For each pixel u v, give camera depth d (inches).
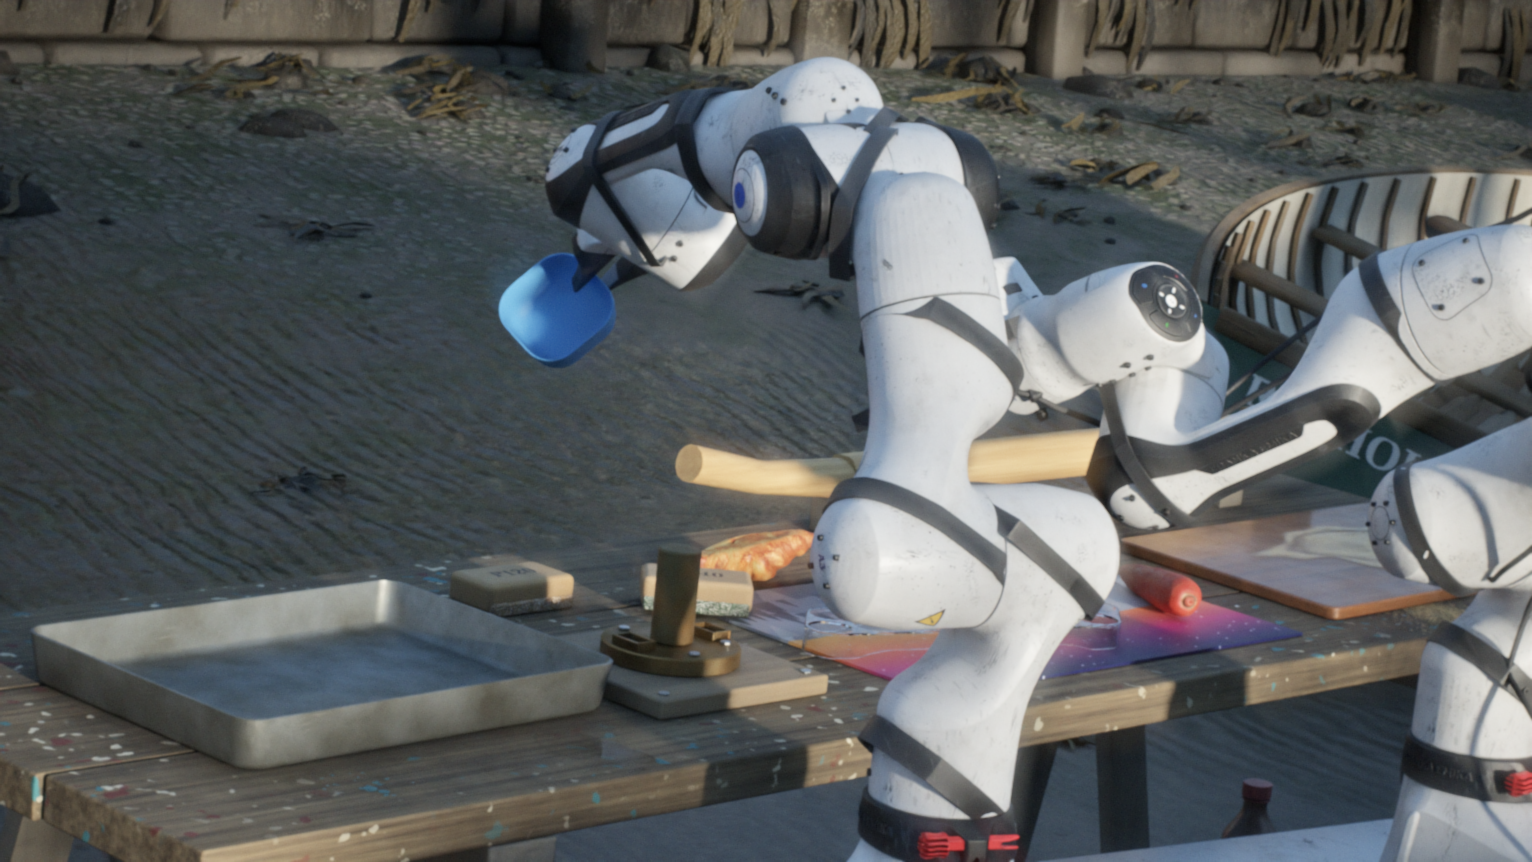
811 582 146.43
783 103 119.75
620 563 146.08
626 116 128.72
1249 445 117.42
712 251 131.27
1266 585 151.24
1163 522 120.36
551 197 131.31
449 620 130.67
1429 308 114.22
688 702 125.59
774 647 135.87
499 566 138.30
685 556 128.68
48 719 118.03
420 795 114.22
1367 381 115.82
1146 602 148.01
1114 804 172.86
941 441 111.47
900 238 113.30
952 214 113.66
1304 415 116.29
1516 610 126.37
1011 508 112.23
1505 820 125.44
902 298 112.89
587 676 124.09
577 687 123.92
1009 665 112.65
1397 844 127.24
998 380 112.92
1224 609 148.19
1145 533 161.09
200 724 115.60
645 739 122.61
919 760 112.18
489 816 114.45
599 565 145.40
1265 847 132.20
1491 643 125.77
